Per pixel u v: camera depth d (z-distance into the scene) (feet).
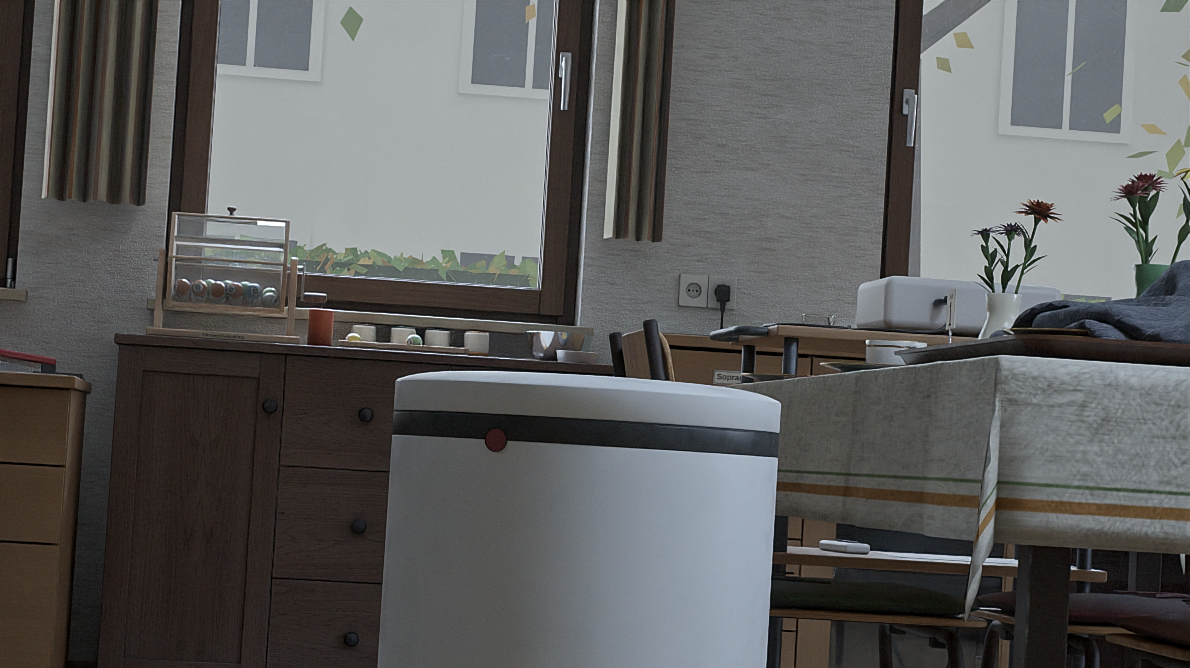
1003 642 20.519
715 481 7.726
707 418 7.707
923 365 9.017
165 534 20.468
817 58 22.564
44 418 19.069
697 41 22.438
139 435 20.469
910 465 9.010
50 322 21.681
